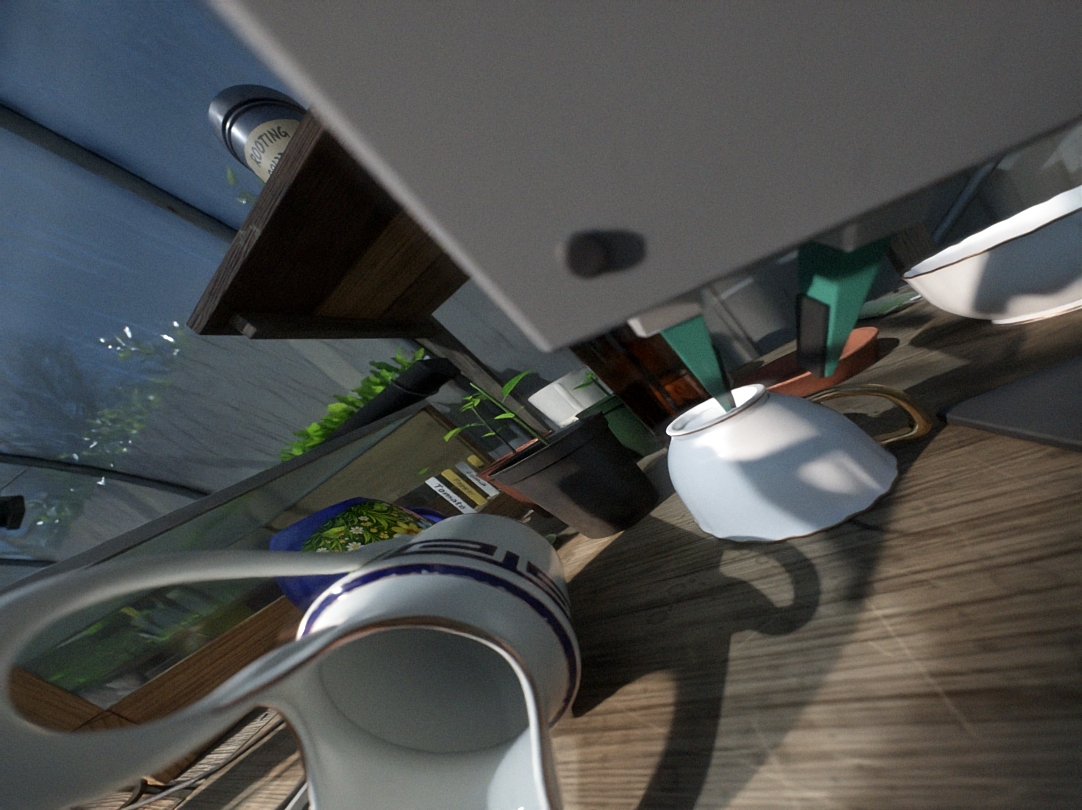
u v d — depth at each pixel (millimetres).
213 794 180
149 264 635
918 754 60
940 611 79
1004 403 124
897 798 57
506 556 112
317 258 344
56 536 1392
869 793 59
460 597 88
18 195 527
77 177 523
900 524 107
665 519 196
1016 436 112
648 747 86
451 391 892
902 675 72
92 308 683
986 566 83
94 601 51
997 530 89
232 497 336
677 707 91
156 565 58
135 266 634
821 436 122
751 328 691
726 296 671
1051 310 173
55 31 412
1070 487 90
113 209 562
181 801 193
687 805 71
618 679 110
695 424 163
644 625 126
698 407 174
